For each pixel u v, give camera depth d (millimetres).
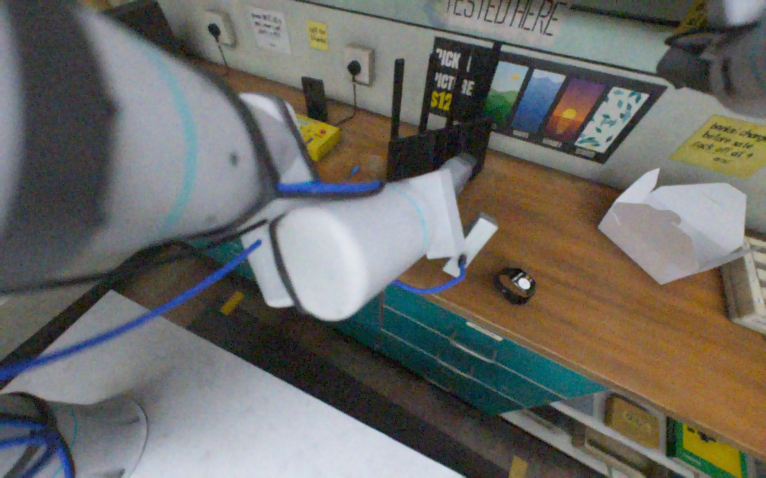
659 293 599
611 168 750
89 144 79
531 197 756
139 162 102
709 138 614
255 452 469
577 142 742
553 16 591
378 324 917
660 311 576
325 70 957
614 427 742
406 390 1191
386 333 946
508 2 608
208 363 547
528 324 558
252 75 1126
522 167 825
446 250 313
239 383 528
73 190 79
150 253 1553
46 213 76
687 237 525
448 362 855
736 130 585
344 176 796
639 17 543
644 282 613
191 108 129
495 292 596
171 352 558
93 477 407
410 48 777
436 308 632
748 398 487
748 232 695
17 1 69
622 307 580
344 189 224
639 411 756
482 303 582
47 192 74
